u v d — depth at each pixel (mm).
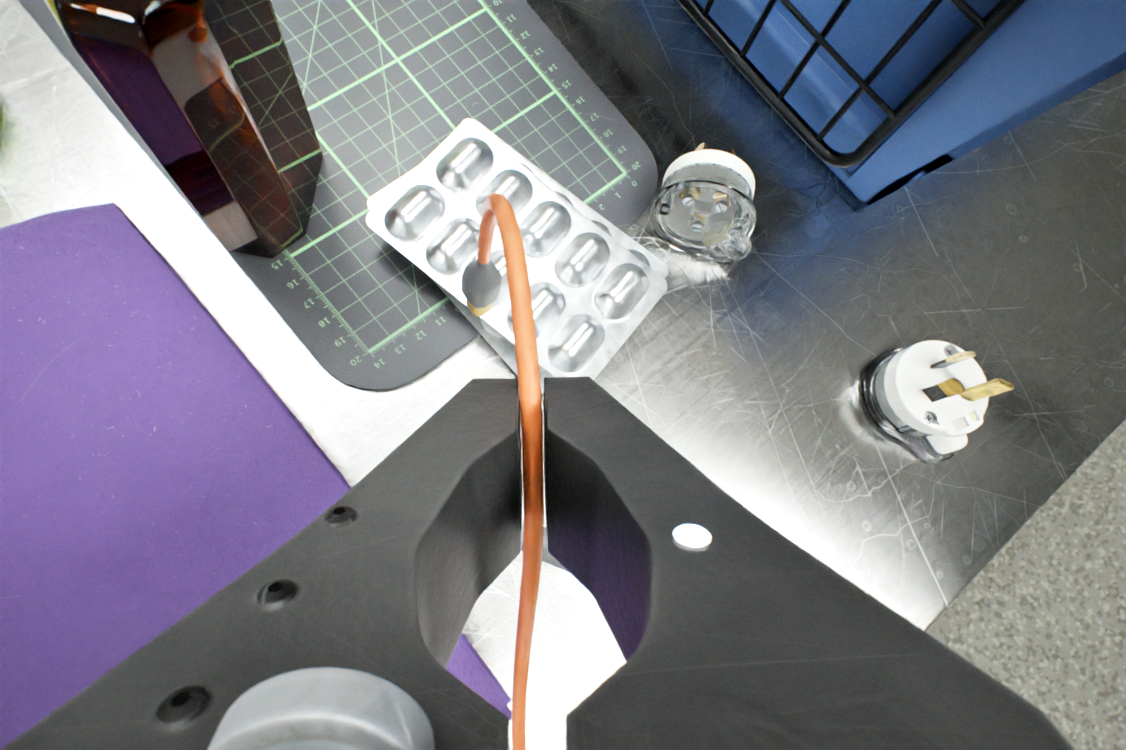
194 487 212
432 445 104
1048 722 61
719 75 330
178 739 60
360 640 69
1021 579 1251
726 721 60
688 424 281
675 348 289
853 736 59
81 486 206
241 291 268
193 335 226
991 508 291
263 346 264
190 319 228
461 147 272
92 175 272
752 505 276
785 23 307
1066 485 1313
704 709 61
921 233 322
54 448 208
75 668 195
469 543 102
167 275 231
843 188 323
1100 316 323
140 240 232
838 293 308
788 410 289
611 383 281
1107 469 1334
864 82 253
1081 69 212
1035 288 323
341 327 268
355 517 87
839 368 298
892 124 254
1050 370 312
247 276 270
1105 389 314
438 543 89
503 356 274
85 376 214
